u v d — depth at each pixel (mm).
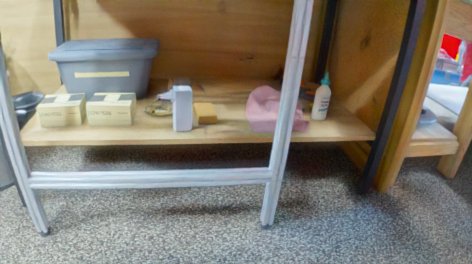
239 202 1007
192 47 1328
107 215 884
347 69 1323
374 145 1010
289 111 723
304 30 624
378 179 1102
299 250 837
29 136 795
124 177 722
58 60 910
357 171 1232
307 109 1149
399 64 863
